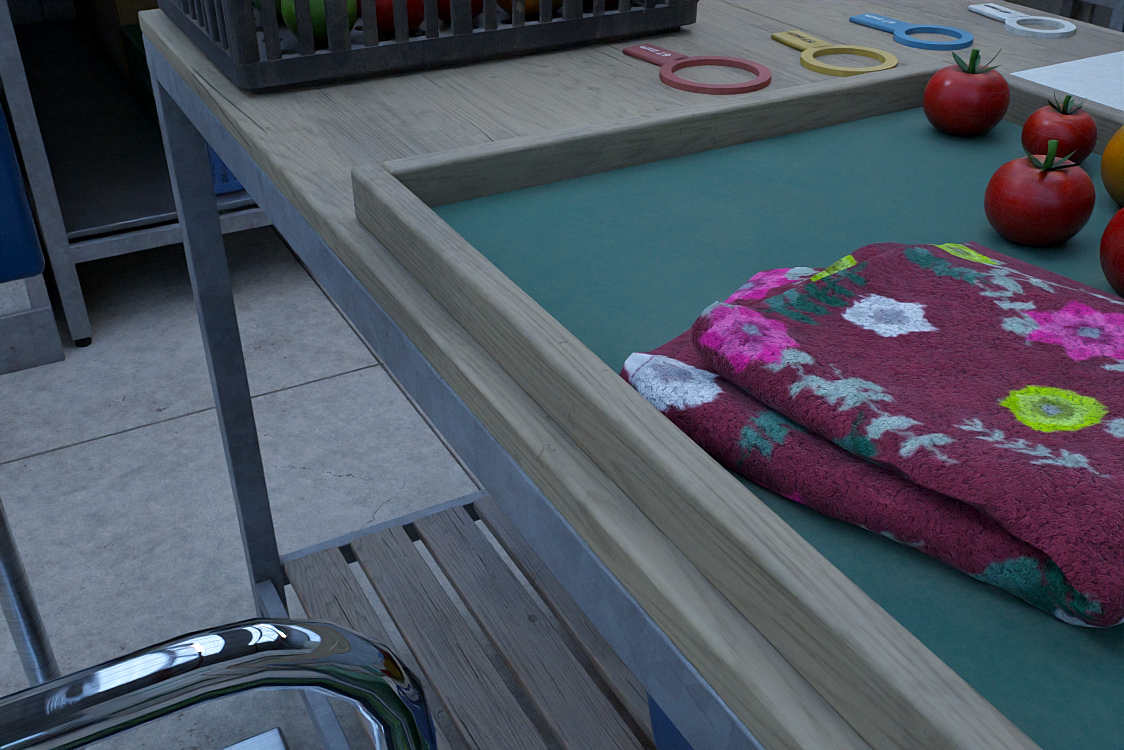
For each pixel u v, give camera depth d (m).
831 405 0.378
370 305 0.577
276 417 2.016
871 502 0.360
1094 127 0.643
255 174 0.744
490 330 0.473
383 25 0.895
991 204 0.560
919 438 0.360
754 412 0.396
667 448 0.373
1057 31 0.935
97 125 2.682
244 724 1.414
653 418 0.388
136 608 1.593
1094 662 0.322
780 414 0.401
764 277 0.521
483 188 0.623
